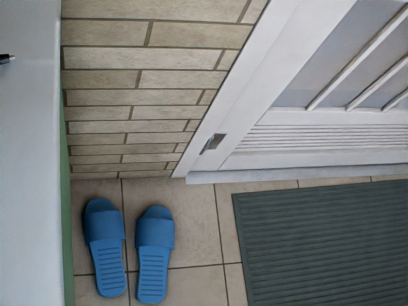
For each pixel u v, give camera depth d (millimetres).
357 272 1302
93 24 590
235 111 928
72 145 981
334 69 822
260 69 774
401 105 1017
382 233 1362
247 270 1235
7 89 360
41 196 339
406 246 1367
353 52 814
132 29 612
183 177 1284
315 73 830
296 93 903
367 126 1117
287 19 621
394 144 1288
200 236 1241
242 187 1314
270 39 665
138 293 1135
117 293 1123
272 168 1350
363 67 826
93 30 603
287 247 1279
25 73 368
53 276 323
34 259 324
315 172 1380
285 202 1325
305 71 819
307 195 1348
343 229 1336
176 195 1263
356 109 1002
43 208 337
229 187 1305
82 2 545
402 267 1342
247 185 1320
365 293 1288
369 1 634
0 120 351
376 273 1317
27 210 334
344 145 1247
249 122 991
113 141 986
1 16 380
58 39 388
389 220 1384
